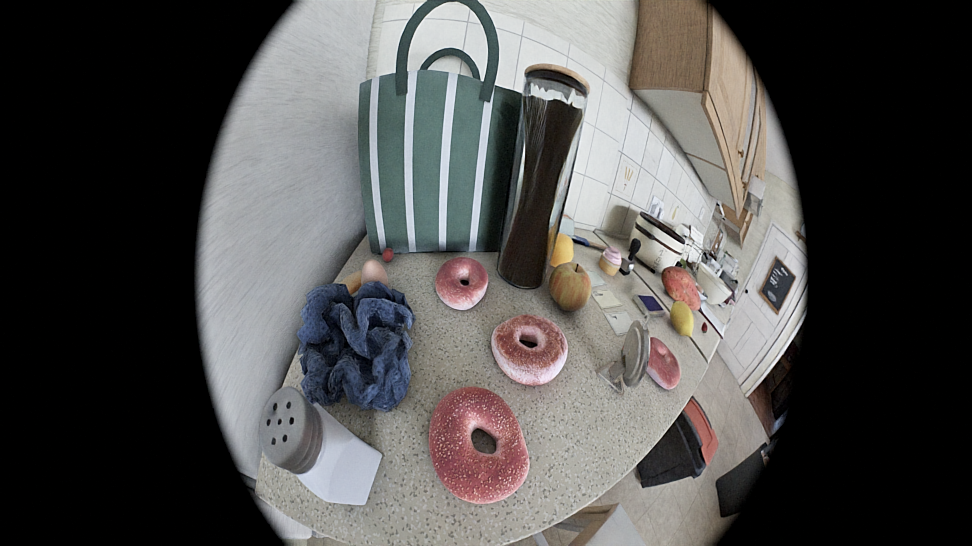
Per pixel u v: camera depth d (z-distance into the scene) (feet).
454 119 0.781
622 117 1.487
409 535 0.210
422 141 0.787
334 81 0.492
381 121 0.657
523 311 0.906
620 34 0.941
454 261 0.950
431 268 1.028
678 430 1.573
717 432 2.134
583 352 0.764
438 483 0.335
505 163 0.985
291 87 0.234
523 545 1.419
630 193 2.059
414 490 0.302
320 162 0.601
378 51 0.764
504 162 0.980
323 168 0.639
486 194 1.051
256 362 0.228
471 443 0.404
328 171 0.692
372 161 0.740
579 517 0.702
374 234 0.948
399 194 0.888
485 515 0.294
